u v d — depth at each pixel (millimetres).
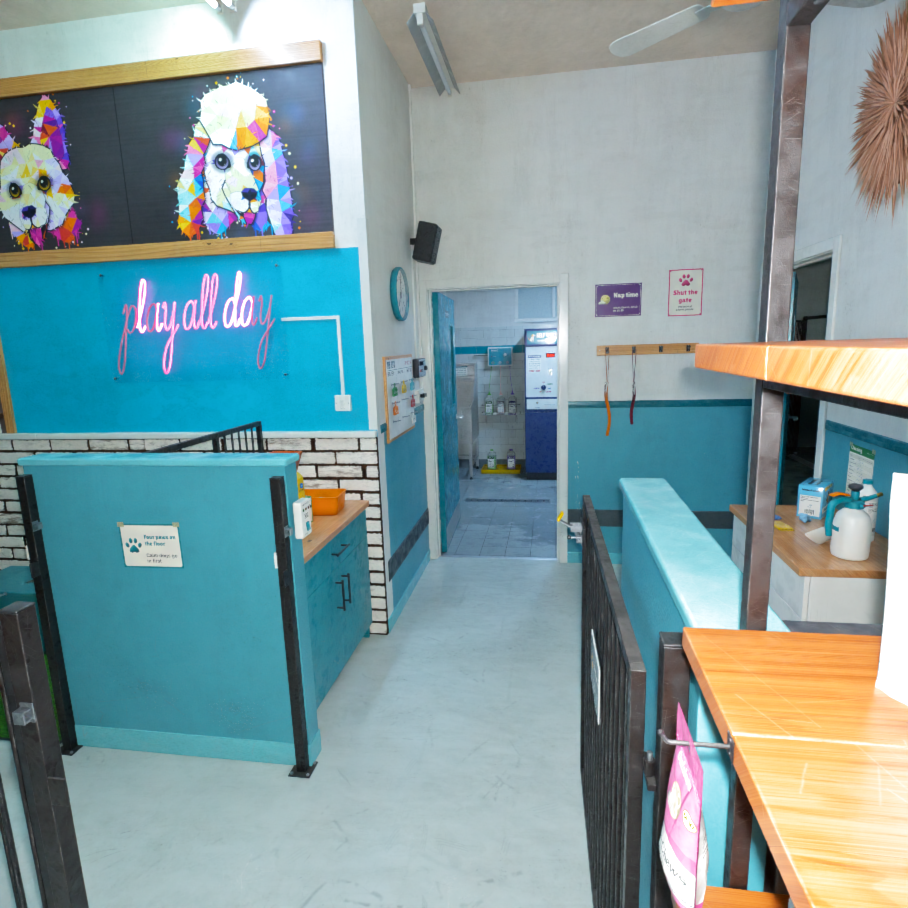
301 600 2240
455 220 4047
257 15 2864
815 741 530
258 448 3224
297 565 2205
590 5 3024
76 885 1183
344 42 2824
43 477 2273
